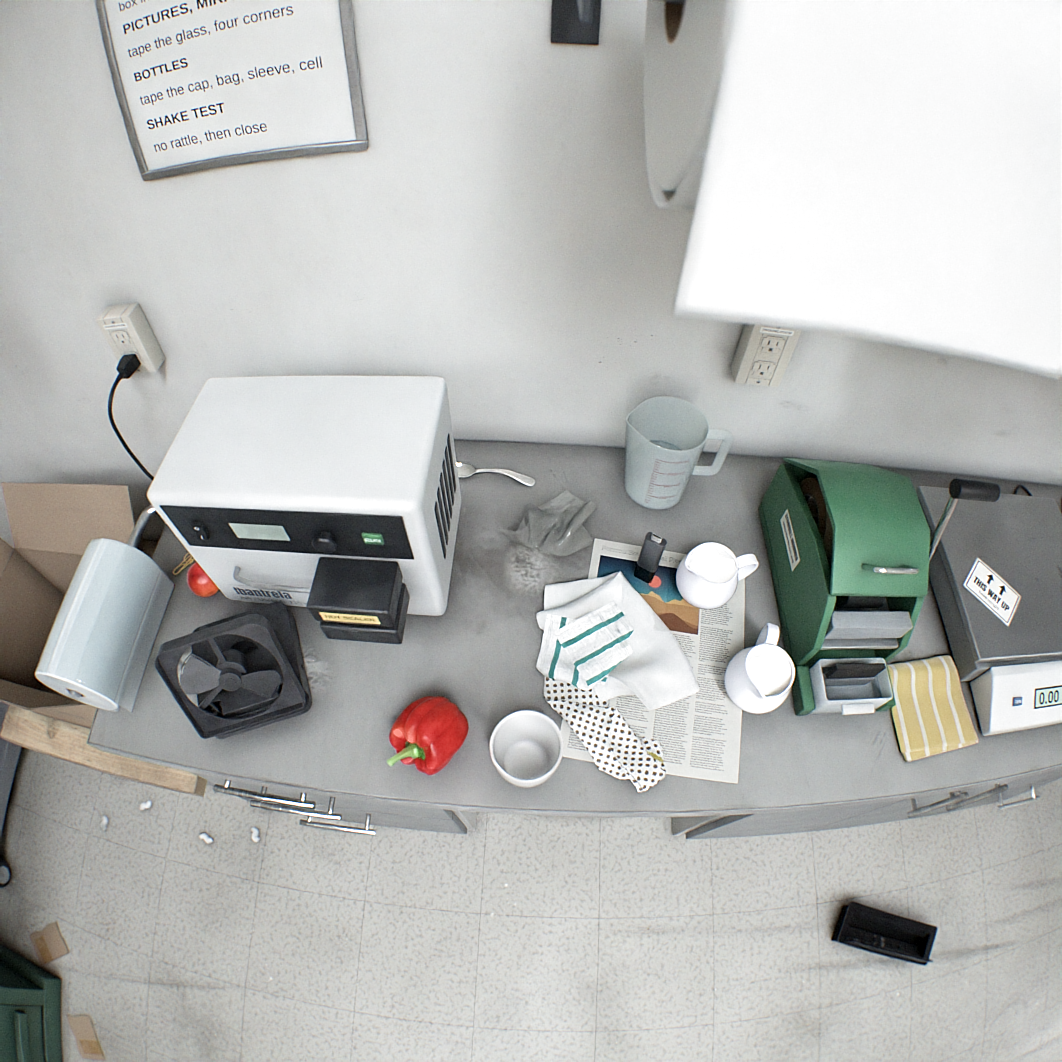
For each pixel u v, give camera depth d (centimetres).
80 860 125.8
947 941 117.0
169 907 122.7
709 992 116.9
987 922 117.9
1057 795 138.1
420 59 50.6
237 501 59.1
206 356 85.6
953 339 30.4
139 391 91.7
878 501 68.4
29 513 97.7
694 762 69.3
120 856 128.9
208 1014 106.4
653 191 38.1
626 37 48.0
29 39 37.7
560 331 81.3
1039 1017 91.8
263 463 61.5
